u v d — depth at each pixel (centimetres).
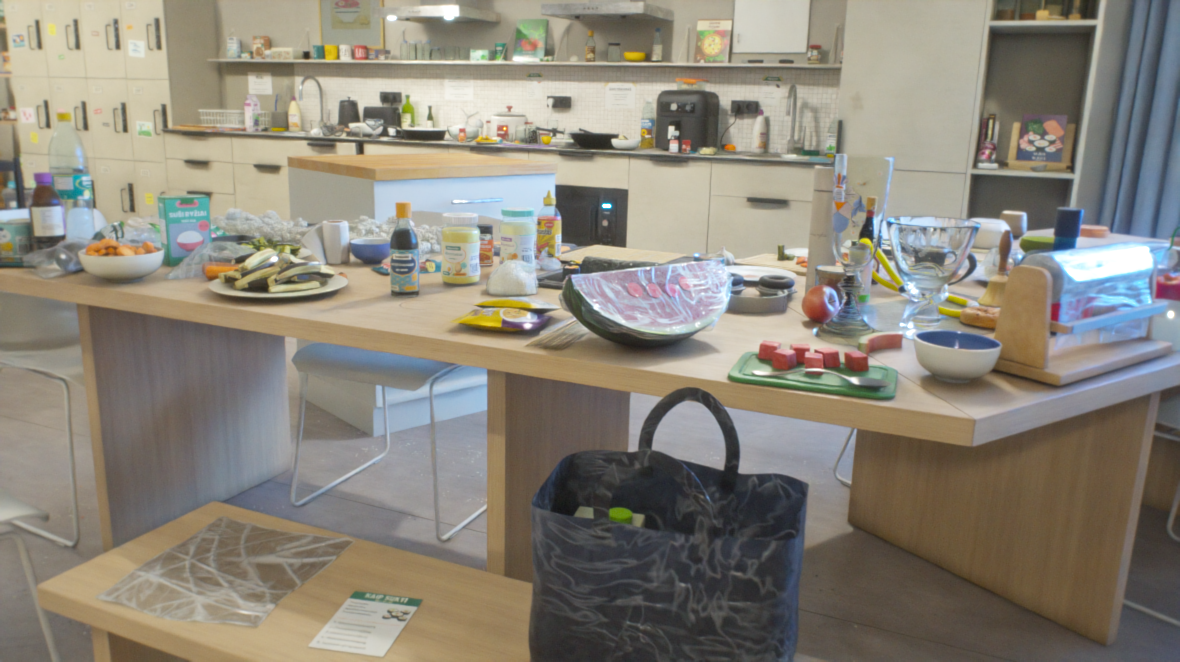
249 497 274.5
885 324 176.7
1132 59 420.3
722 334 166.5
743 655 99.6
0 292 257.2
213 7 658.0
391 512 267.1
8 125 778.2
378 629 127.4
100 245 196.9
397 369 245.6
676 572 99.4
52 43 670.4
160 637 126.7
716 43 514.5
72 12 655.7
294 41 638.7
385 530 256.0
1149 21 411.5
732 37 514.7
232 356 266.5
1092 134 452.4
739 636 99.2
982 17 408.7
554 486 116.2
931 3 416.0
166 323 244.0
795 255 239.9
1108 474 203.7
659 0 527.4
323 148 561.5
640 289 152.7
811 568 241.2
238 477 274.6
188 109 649.2
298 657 120.8
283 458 291.3
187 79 645.3
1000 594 229.1
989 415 126.3
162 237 216.6
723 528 118.7
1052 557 216.7
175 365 248.4
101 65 654.6
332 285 191.7
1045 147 427.4
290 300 184.5
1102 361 146.5
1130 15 423.7
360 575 141.8
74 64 665.5
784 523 115.5
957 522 237.0
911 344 163.0
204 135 607.1
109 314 228.0
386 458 306.7
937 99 423.0
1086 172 456.8
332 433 327.9
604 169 498.1
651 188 489.2
